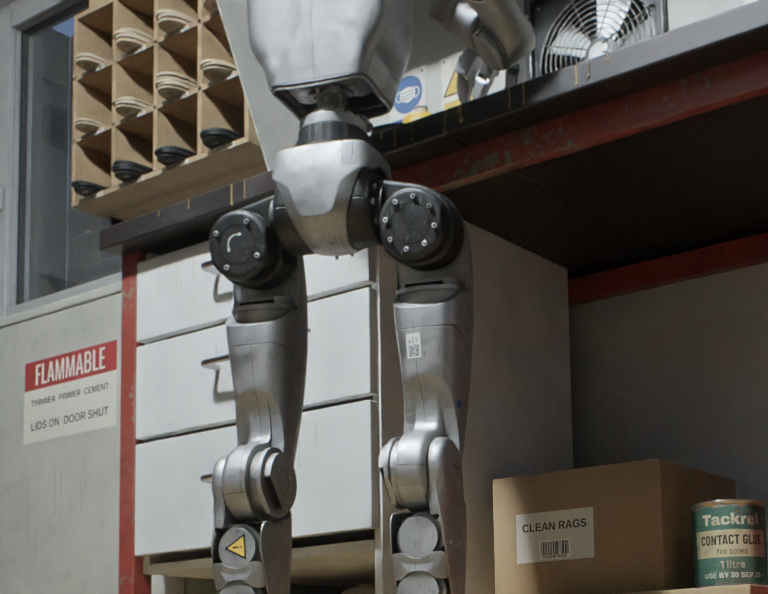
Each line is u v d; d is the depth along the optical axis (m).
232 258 1.575
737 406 2.207
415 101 2.587
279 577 1.562
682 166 1.874
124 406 2.152
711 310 2.251
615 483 1.874
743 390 2.203
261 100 2.437
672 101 1.598
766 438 2.172
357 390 1.851
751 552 1.765
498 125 1.718
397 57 1.590
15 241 3.717
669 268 2.216
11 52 3.760
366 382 1.842
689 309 2.276
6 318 2.649
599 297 2.304
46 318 2.569
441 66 2.554
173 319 2.098
